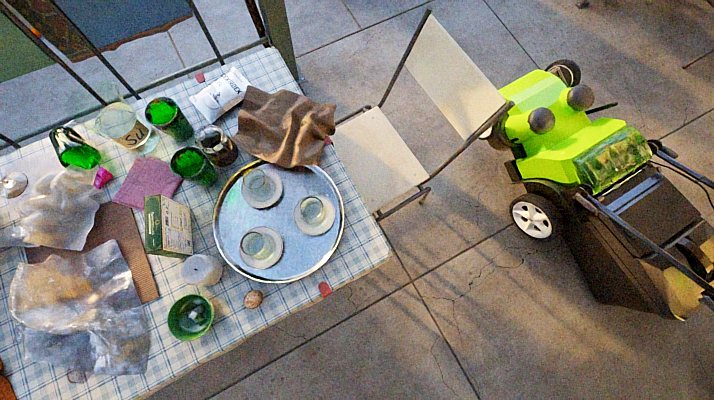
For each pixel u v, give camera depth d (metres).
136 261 0.710
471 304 1.423
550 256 1.492
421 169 1.110
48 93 1.661
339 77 1.733
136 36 1.102
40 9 0.899
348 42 1.799
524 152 1.386
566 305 1.432
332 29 1.818
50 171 0.767
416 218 1.526
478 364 1.356
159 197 0.622
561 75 1.380
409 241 1.494
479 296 1.434
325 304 1.408
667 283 1.077
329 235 0.738
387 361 1.350
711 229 1.119
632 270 1.155
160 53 1.745
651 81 1.776
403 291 1.431
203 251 0.724
